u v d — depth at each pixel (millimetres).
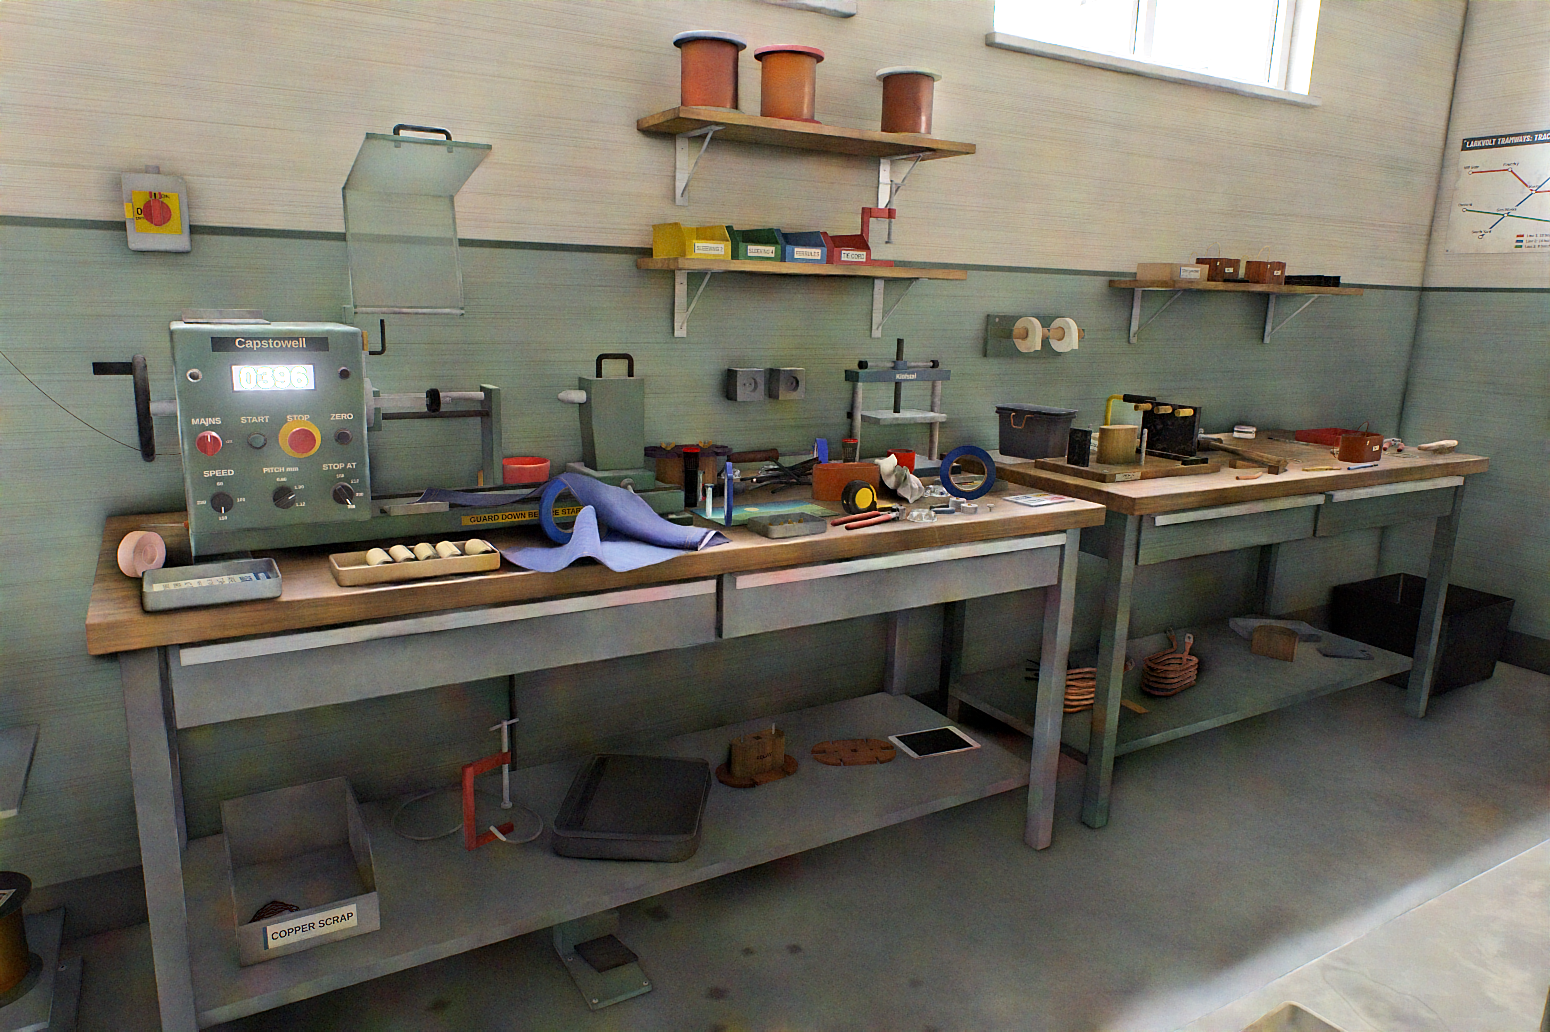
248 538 1600
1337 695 3478
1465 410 3893
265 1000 1619
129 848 2034
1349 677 3142
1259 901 2260
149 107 1810
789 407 2616
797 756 2500
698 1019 1845
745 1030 1821
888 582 2040
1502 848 2513
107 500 1897
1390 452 3148
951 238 2771
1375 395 3972
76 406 1843
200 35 1827
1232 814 2643
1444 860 2450
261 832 1959
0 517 1819
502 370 2222
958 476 2580
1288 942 2117
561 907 1864
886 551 1967
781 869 2333
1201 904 2242
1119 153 3025
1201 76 3079
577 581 1650
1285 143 3399
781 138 2328
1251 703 2915
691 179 2356
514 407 2252
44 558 1865
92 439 1866
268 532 1613
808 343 2606
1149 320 3140
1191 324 3341
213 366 1502
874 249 2651
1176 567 3555
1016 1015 1878
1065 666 2361
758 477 2323
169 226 1798
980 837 2496
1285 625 3604
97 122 1777
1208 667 3195
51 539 1864
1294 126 3405
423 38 2012
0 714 1878
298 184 1952
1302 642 3459
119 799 2007
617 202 2278
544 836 2104
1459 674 3540
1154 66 2972
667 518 1925
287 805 1974
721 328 2472
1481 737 3167
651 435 2434
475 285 2157
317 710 2166
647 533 1759
